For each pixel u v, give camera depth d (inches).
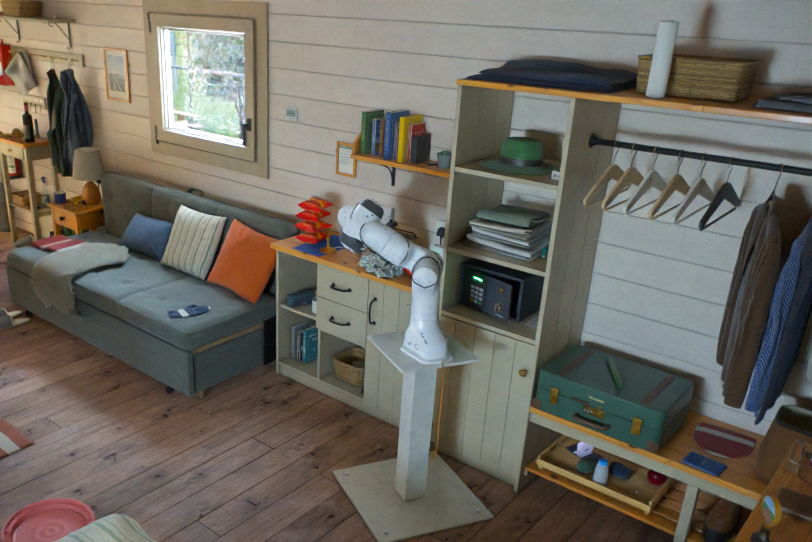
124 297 170.00
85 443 145.96
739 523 121.11
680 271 122.77
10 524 108.13
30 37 232.11
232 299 169.49
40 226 261.21
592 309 134.71
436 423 142.80
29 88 235.19
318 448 146.40
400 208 156.65
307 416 157.23
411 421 124.92
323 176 168.33
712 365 123.54
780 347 100.78
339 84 158.24
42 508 112.14
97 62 212.68
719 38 110.04
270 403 161.74
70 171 234.94
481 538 123.44
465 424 138.23
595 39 121.54
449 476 138.16
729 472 111.39
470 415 136.88
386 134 145.94
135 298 168.31
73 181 238.75
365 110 155.62
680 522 116.32
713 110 96.58
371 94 153.54
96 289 173.62
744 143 111.56
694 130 115.55
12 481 134.31
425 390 123.52
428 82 144.03
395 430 153.07
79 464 139.59
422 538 123.08
